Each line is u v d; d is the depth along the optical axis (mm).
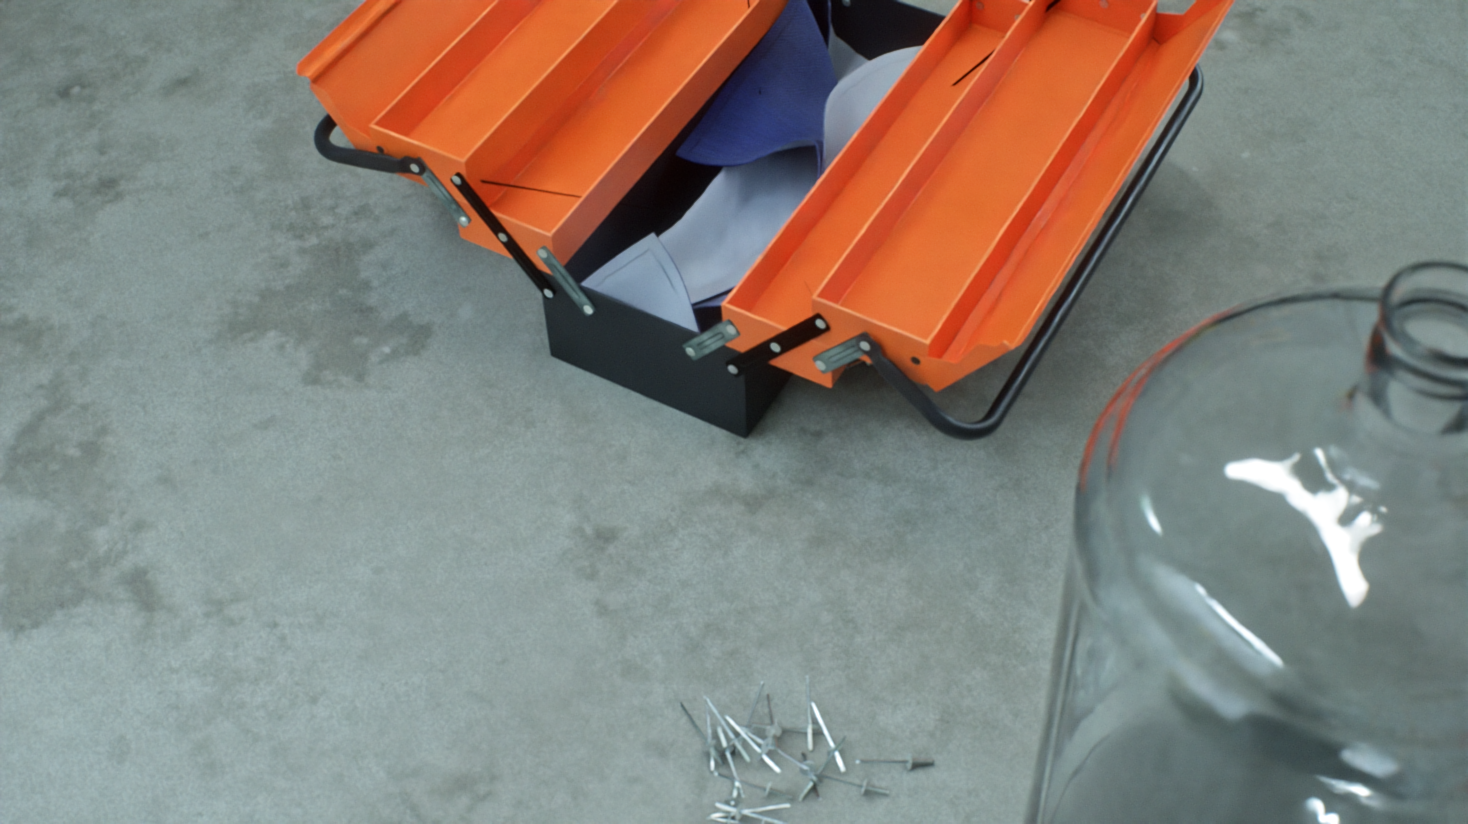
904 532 1255
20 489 1320
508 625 1225
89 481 1321
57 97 1597
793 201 1437
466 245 1449
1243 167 1459
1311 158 1462
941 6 1603
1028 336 1359
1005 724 1157
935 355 1167
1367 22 1566
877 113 1338
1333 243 1402
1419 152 1461
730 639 1209
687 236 1390
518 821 1133
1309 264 1389
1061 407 1315
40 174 1534
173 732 1185
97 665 1220
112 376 1384
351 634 1227
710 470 1297
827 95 1469
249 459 1326
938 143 1277
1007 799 1124
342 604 1242
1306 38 1555
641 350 1305
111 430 1350
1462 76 1517
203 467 1323
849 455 1299
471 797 1145
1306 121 1489
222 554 1274
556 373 1361
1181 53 1300
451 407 1346
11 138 1566
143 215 1494
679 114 1370
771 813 1128
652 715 1176
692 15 1467
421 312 1407
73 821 1146
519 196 1347
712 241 1403
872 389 1335
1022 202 1216
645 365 1315
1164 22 1353
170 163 1532
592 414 1335
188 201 1501
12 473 1329
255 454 1328
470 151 1268
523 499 1290
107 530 1292
